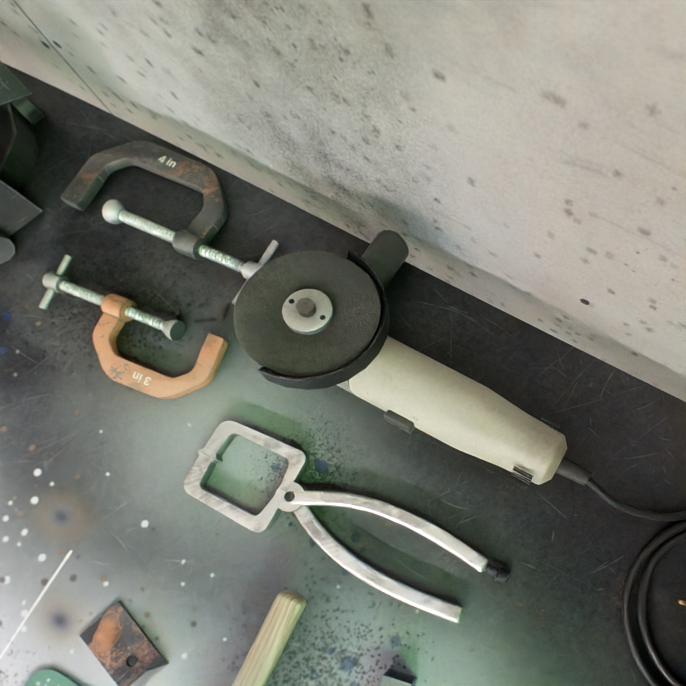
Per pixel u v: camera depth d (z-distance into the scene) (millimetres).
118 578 479
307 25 350
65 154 561
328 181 533
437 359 517
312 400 509
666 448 499
